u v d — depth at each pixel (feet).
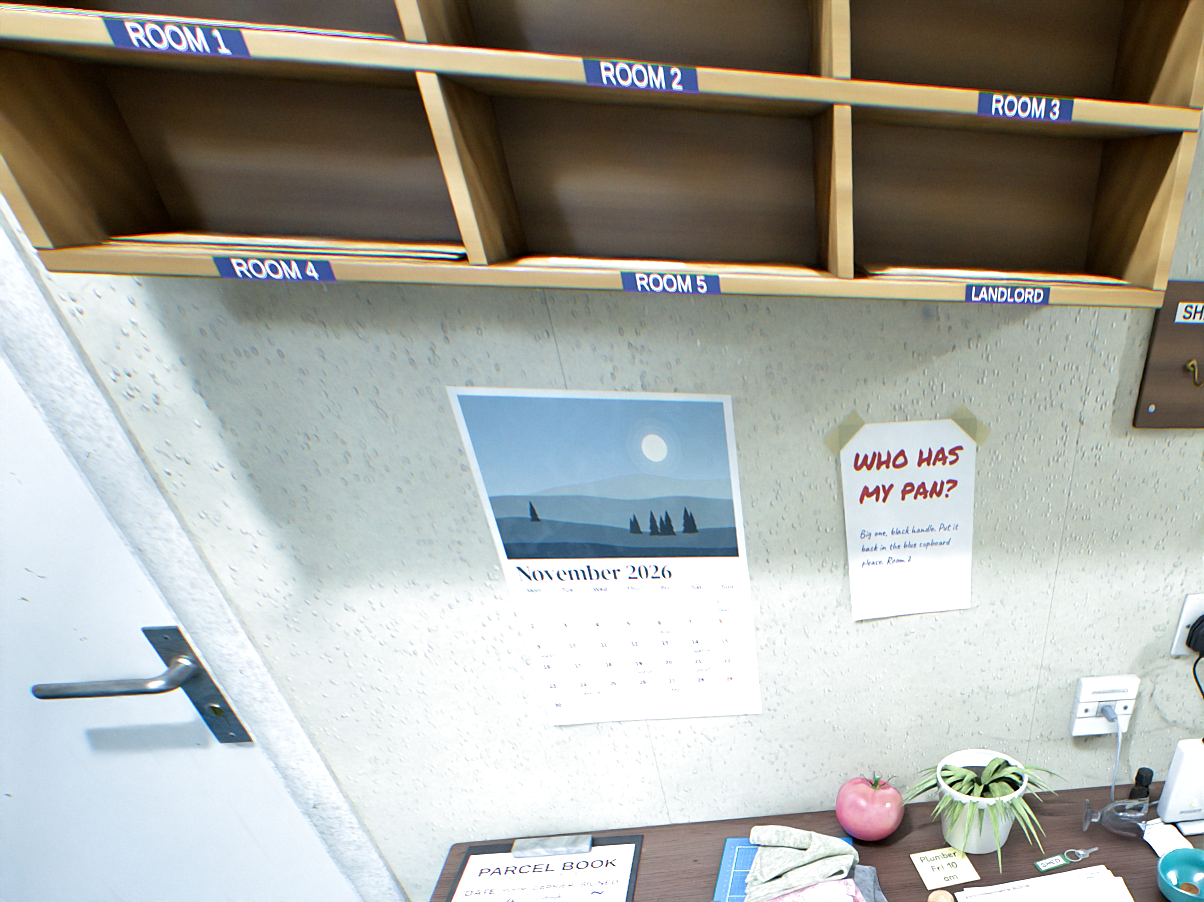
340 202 1.975
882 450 2.653
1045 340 2.535
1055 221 2.307
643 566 2.751
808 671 3.168
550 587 2.732
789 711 3.277
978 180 2.206
